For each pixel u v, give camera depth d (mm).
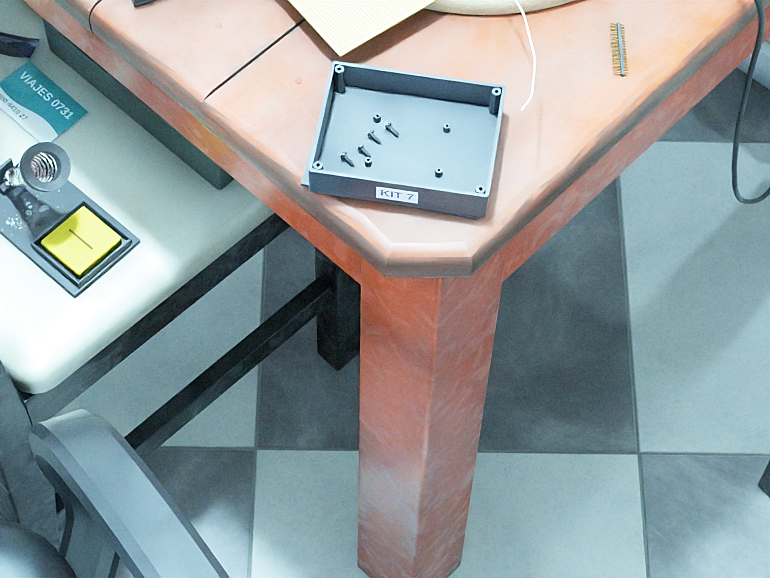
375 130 1308
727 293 2114
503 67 1349
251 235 1664
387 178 1287
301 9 1347
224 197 1610
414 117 1315
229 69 1344
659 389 2047
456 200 1261
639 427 2022
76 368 1556
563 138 1317
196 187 1614
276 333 1865
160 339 2068
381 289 1384
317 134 1276
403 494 1662
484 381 1548
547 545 1947
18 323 1540
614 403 2037
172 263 1578
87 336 1542
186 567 1204
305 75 1342
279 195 1421
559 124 1324
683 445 2011
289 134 1314
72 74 1675
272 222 1679
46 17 1543
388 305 1394
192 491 1972
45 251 1571
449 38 1363
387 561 1835
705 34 1370
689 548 1948
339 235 1297
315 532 1950
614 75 1348
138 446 1795
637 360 2066
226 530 1949
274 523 1954
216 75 1341
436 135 1307
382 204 1285
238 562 1931
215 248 1603
